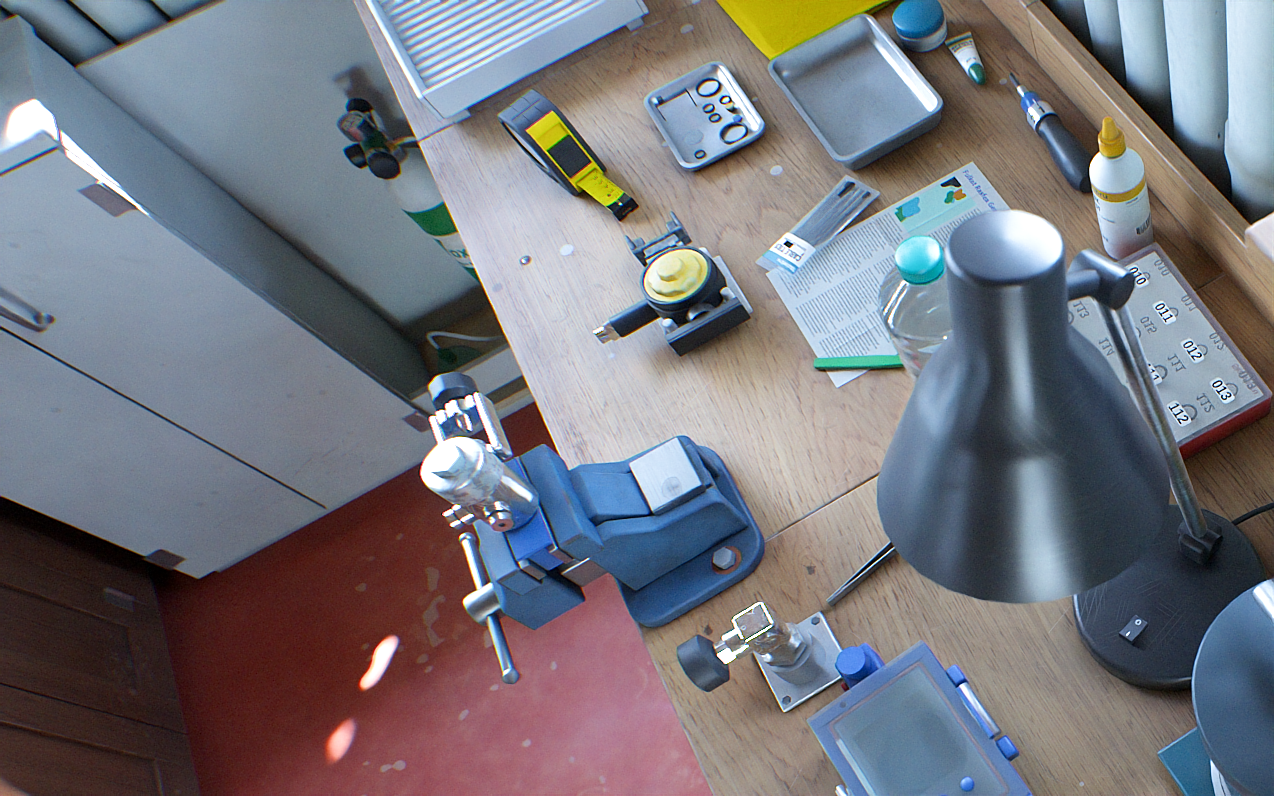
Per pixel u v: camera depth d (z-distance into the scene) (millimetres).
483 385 2003
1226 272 975
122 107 1584
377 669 1917
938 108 1073
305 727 1884
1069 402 456
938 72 1130
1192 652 810
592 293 1055
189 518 1867
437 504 2051
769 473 945
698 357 1007
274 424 1818
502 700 1864
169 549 1893
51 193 1399
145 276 1535
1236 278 962
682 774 1772
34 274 1459
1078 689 832
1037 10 1050
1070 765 808
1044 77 1110
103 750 1666
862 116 1110
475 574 878
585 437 983
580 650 1888
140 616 1890
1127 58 995
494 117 1176
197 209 1618
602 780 1783
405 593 1976
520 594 806
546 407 1002
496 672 1888
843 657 794
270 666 1943
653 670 1856
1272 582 572
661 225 1082
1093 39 1047
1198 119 944
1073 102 1086
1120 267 483
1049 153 1066
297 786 1839
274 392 1774
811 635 841
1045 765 810
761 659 865
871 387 971
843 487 931
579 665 1876
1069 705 827
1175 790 791
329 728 1878
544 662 1886
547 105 1050
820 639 867
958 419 455
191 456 1782
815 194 1077
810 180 1086
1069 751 812
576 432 987
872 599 883
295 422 1836
